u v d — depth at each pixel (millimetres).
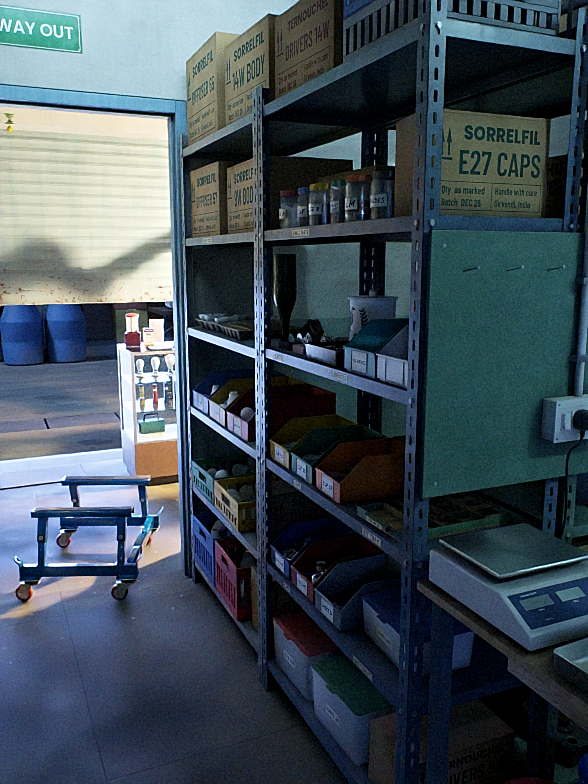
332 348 1873
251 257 3148
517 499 1882
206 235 2779
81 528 3910
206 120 2630
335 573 2039
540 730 1794
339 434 2163
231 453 3271
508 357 1497
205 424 3195
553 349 1545
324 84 1714
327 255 3297
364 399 2434
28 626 2867
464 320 1435
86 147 5058
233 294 3144
